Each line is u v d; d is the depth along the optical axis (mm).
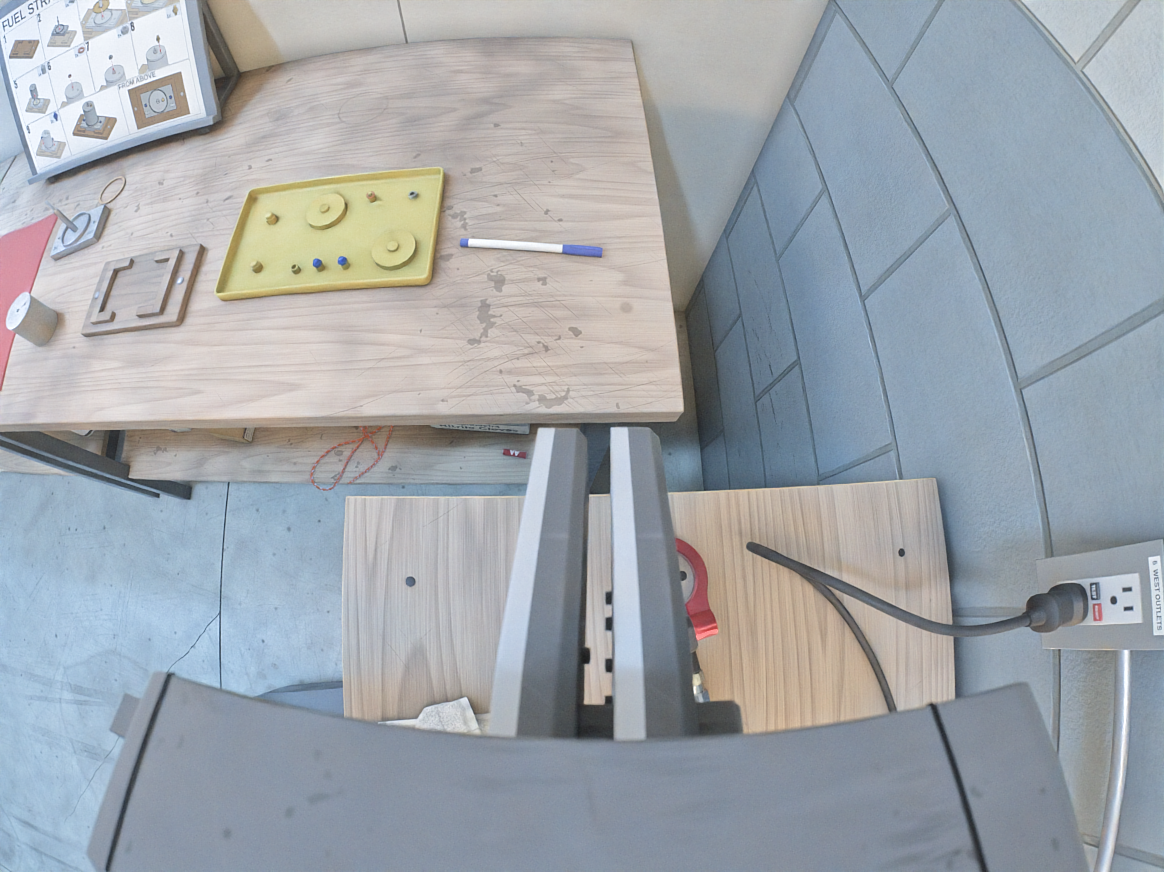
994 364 390
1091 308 272
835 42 569
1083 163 252
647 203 552
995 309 383
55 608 1080
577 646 58
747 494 438
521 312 499
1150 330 219
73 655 1046
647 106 794
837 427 693
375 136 566
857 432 641
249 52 583
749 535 427
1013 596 354
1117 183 224
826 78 615
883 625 409
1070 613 232
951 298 444
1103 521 264
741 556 422
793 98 726
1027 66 277
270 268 496
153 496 1205
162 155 553
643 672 52
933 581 423
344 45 617
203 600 1164
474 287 504
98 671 1047
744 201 997
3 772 835
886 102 494
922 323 496
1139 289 224
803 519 435
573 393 477
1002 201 352
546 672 53
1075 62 226
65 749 937
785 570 420
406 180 540
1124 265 234
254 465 1019
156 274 477
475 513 418
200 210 522
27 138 459
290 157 551
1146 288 218
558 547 69
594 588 407
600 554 415
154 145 560
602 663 389
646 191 558
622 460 86
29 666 998
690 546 410
